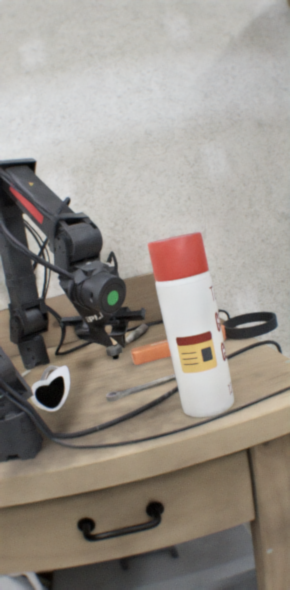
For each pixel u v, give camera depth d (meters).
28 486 0.467
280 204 1.135
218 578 0.792
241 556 0.826
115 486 0.534
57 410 0.652
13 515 0.523
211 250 1.129
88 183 1.062
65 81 1.012
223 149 1.093
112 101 1.037
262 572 0.606
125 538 0.549
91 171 1.059
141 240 1.101
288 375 0.579
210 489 0.553
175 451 0.483
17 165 0.796
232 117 1.082
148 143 1.066
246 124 1.090
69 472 0.471
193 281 0.490
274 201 1.131
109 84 1.028
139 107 1.048
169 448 0.482
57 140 1.035
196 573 0.809
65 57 1.000
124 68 1.026
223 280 1.145
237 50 1.053
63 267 0.706
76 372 0.827
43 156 1.037
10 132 1.015
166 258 0.488
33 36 0.977
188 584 0.791
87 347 1.000
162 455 0.482
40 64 0.994
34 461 0.496
